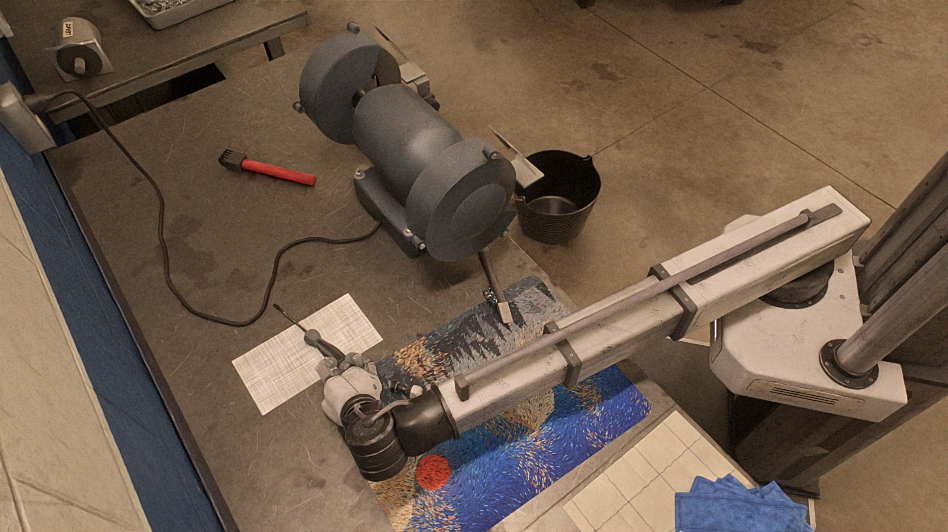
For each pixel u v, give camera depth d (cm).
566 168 234.6
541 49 303.6
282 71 158.0
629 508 93.9
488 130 269.7
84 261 106.7
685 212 240.6
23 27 173.7
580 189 236.2
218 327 113.6
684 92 283.0
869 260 109.0
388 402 104.4
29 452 46.8
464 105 279.7
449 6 326.6
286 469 98.0
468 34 311.7
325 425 102.2
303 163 138.4
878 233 107.9
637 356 176.2
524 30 313.1
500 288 115.9
